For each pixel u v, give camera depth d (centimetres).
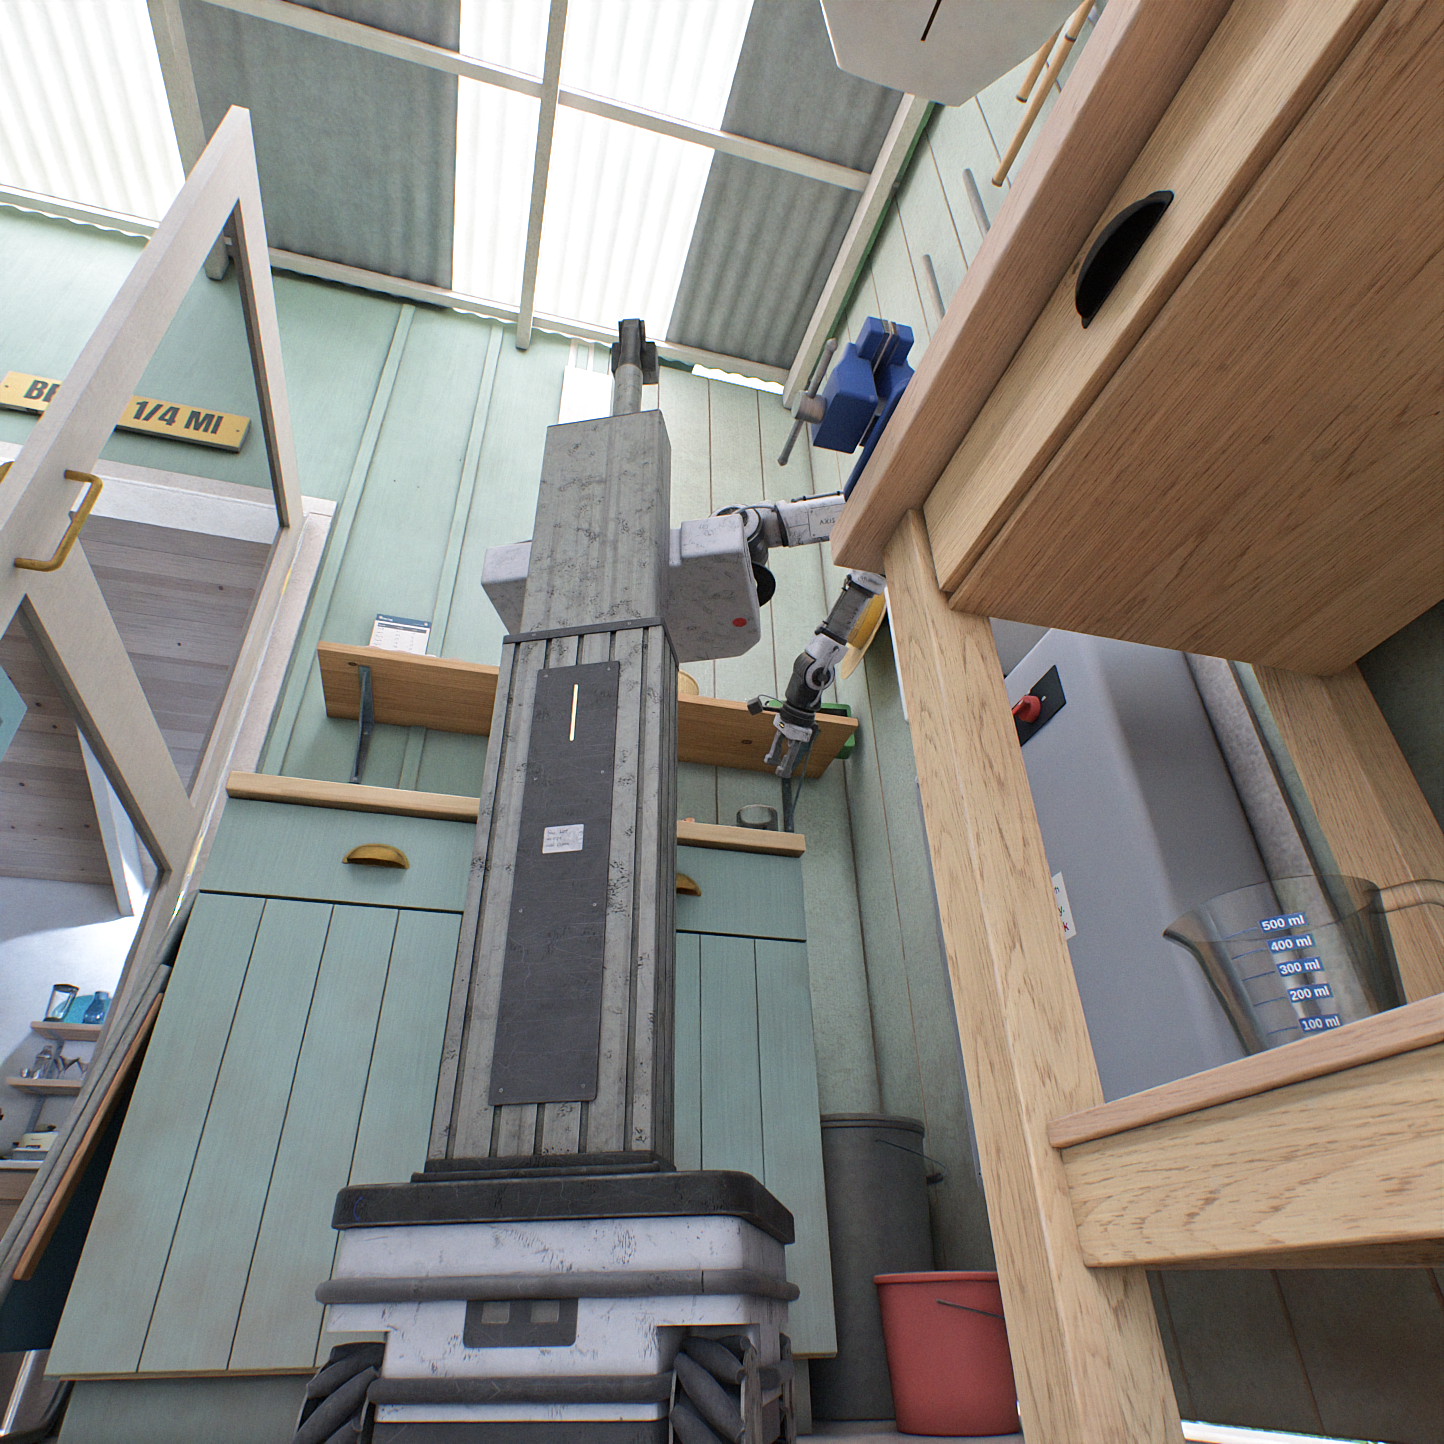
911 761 217.8
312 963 137.7
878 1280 137.0
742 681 266.1
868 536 99.8
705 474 311.6
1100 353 68.3
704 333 332.5
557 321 322.7
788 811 245.1
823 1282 132.7
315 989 135.9
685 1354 78.4
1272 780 115.0
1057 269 74.8
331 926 141.4
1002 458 80.5
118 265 290.1
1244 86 57.3
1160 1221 52.8
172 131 272.3
